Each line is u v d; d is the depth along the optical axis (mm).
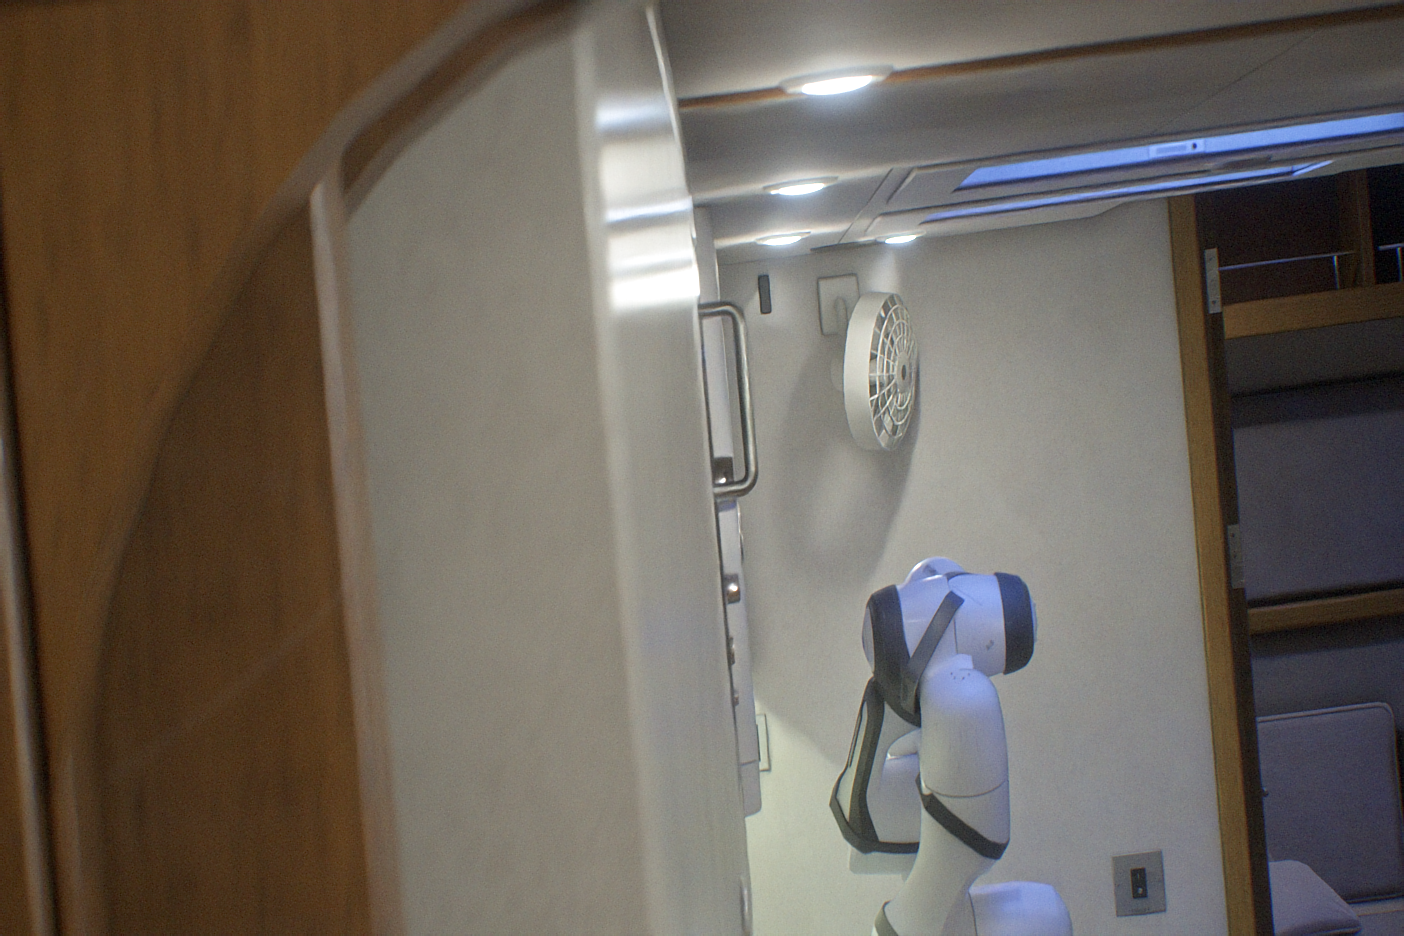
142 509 651
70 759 627
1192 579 6646
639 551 774
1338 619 9976
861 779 5114
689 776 1090
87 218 615
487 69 709
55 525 616
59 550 616
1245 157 4893
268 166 614
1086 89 3291
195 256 615
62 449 616
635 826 728
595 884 728
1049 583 6650
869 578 6654
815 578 6655
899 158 3987
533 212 726
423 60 634
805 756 6661
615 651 727
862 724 5088
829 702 6659
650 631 806
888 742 5067
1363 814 9921
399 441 727
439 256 726
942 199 5130
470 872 728
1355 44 3172
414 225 726
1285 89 3671
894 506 6651
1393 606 9972
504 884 728
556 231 726
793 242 5988
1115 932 6660
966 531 6650
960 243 6641
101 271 615
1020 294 6641
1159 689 6651
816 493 6652
